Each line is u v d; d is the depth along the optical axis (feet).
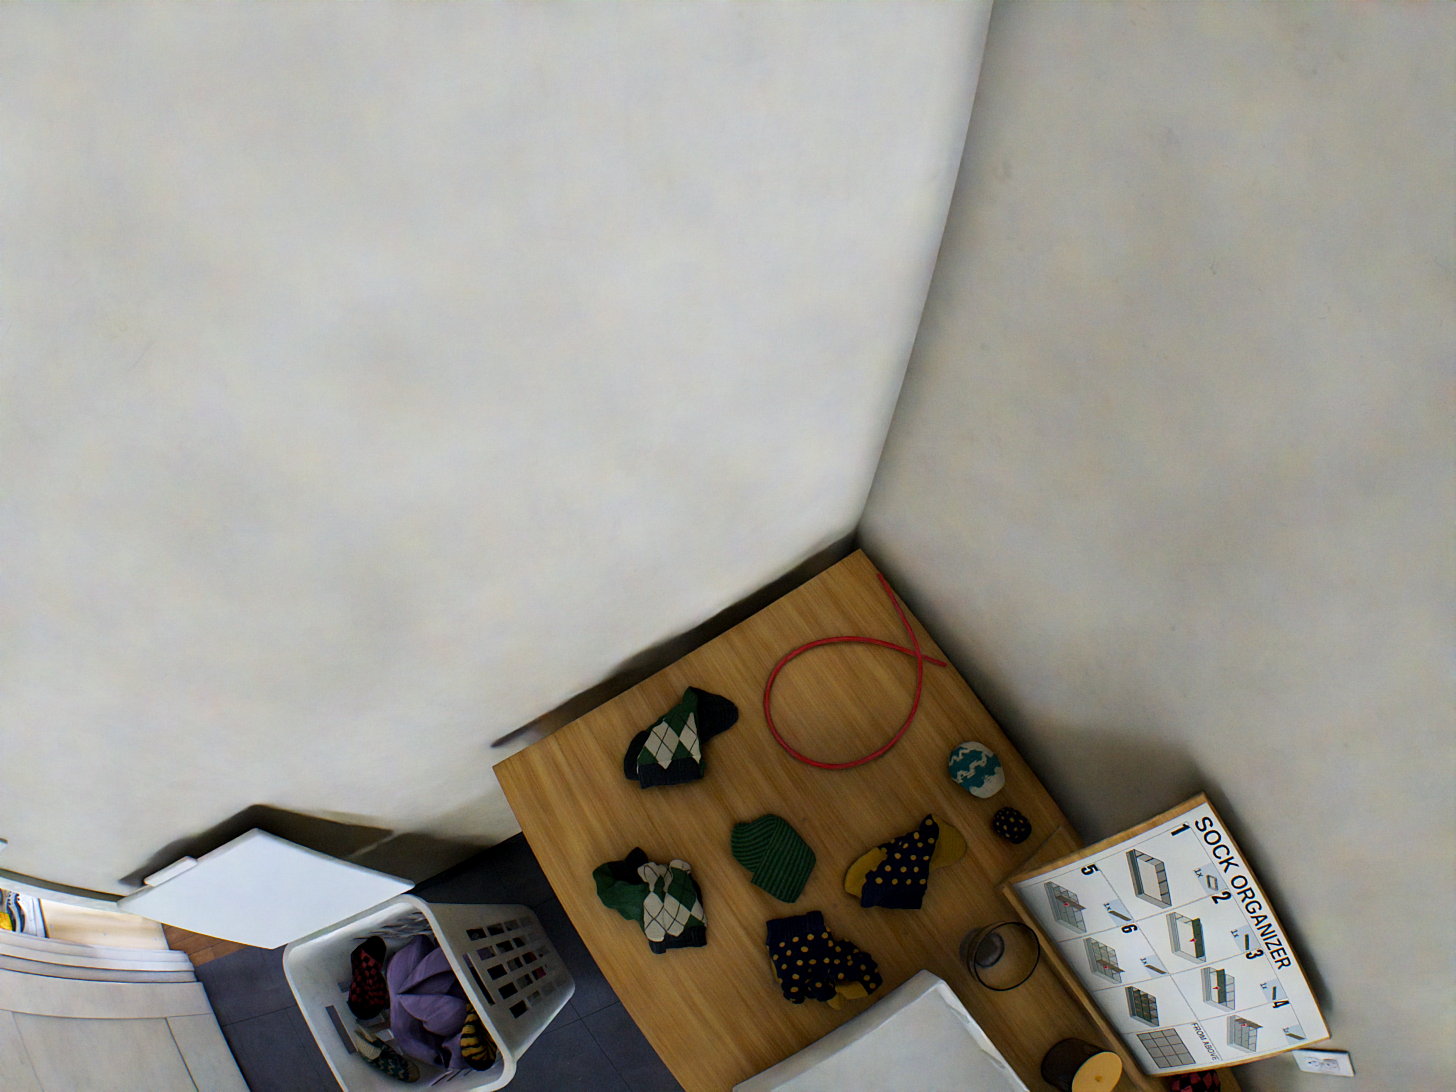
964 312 1.553
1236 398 0.908
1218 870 1.228
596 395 1.251
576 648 2.139
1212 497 1.069
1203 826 1.281
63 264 0.361
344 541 1.105
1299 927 0.993
